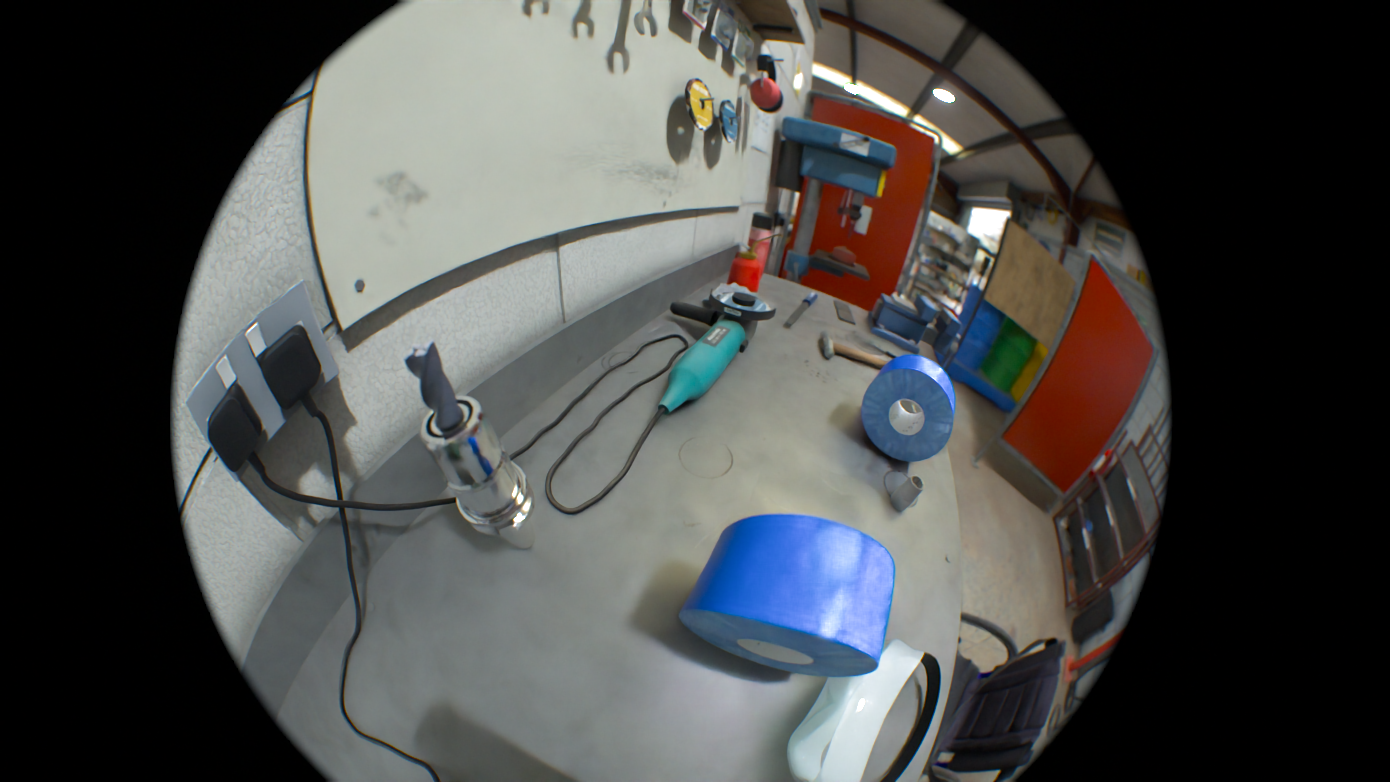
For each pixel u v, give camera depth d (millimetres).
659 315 643
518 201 253
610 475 347
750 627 141
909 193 1015
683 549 290
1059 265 958
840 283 1574
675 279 636
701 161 518
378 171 106
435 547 250
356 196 102
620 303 498
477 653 186
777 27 287
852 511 329
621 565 273
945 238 3597
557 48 141
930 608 227
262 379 73
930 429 329
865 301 1554
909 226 1136
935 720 122
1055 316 1273
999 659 579
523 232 282
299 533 131
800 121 736
